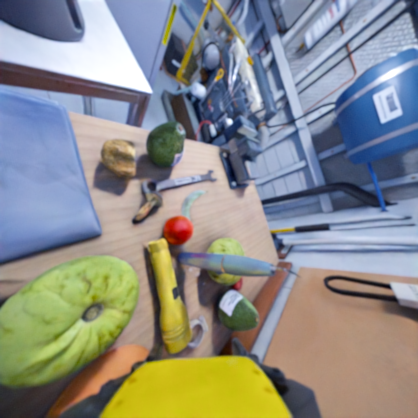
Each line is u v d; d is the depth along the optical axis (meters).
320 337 0.244
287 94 1.132
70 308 0.102
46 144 0.161
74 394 0.133
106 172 0.203
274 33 1.101
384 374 0.179
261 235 0.498
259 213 0.525
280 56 1.107
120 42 0.370
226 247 0.249
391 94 0.621
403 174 0.853
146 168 0.247
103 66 0.324
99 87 0.325
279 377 0.101
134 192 0.224
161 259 0.202
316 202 1.214
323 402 0.172
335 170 1.074
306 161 1.161
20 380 0.086
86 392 0.135
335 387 0.181
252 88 0.989
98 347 0.112
